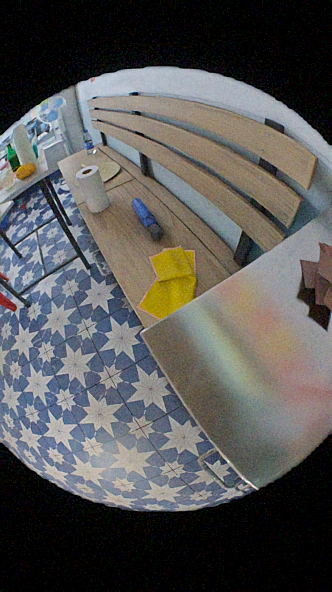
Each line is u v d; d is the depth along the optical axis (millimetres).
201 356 177
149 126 612
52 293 1231
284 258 217
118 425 856
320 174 255
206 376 168
